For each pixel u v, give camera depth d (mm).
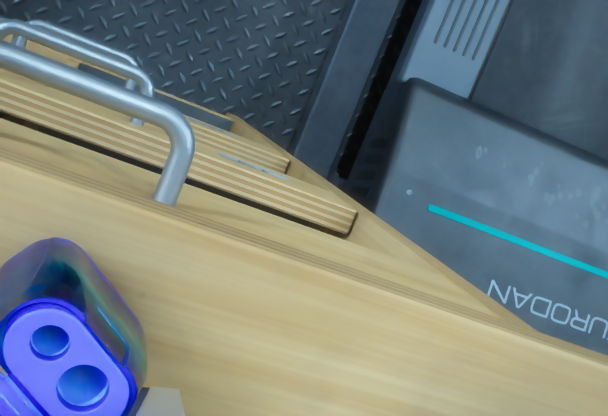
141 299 217
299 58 1103
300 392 234
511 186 1008
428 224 970
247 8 1071
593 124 1075
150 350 220
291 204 519
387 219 954
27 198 203
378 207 953
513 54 1024
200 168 499
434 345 241
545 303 1026
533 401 255
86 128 478
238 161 533
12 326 166
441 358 243
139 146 487
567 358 254
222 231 222
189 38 1062
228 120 1015
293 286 226
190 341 223
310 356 232
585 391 259
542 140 1032
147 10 1041
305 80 1112
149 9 1042
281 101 1111
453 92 1012
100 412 174
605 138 1084
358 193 1010
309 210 523
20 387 170
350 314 232
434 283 361
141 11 1040
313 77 1114
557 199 1030
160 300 218
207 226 221
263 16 1079
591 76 1058
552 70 1043
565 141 1071
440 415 248
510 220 1004
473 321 244
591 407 261
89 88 276
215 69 1079
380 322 235
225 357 226
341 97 1082
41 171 205
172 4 1047
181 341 222
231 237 220
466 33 998
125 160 534
